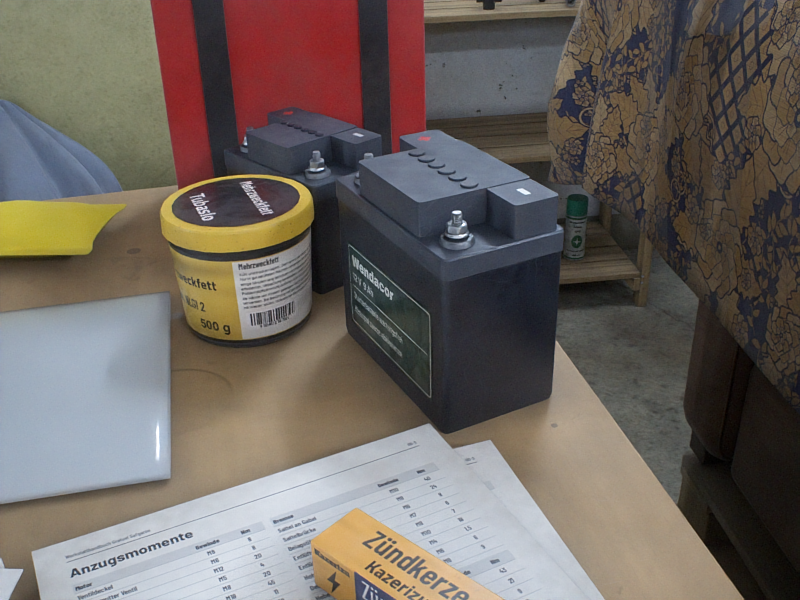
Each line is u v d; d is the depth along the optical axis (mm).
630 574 407
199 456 493
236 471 481
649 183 1139
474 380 494
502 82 2771
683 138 995
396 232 491
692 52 956
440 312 468
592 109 1388
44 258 723
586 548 423
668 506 446
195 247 550
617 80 1180
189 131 742
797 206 778
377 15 729
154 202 821
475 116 2813
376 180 504
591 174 1257
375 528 380
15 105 2128
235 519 426
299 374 562
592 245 2877
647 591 398
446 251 458
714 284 969
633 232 3087
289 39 724
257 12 709
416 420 516
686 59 973
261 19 712
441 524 419
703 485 1603
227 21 707
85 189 2026
